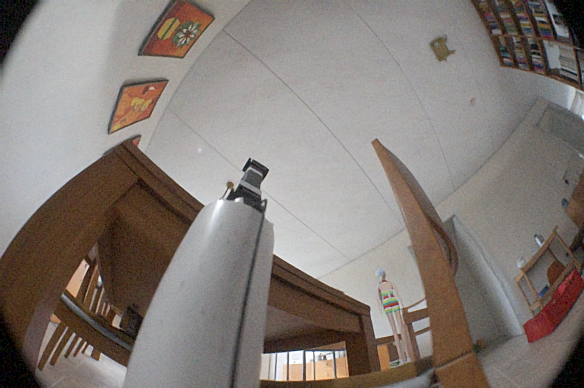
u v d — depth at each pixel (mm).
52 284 66
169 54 1088
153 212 280
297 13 1377
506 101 1524
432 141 2108
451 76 1578
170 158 2292
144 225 251
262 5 1310
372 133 2112
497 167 1932
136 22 514
